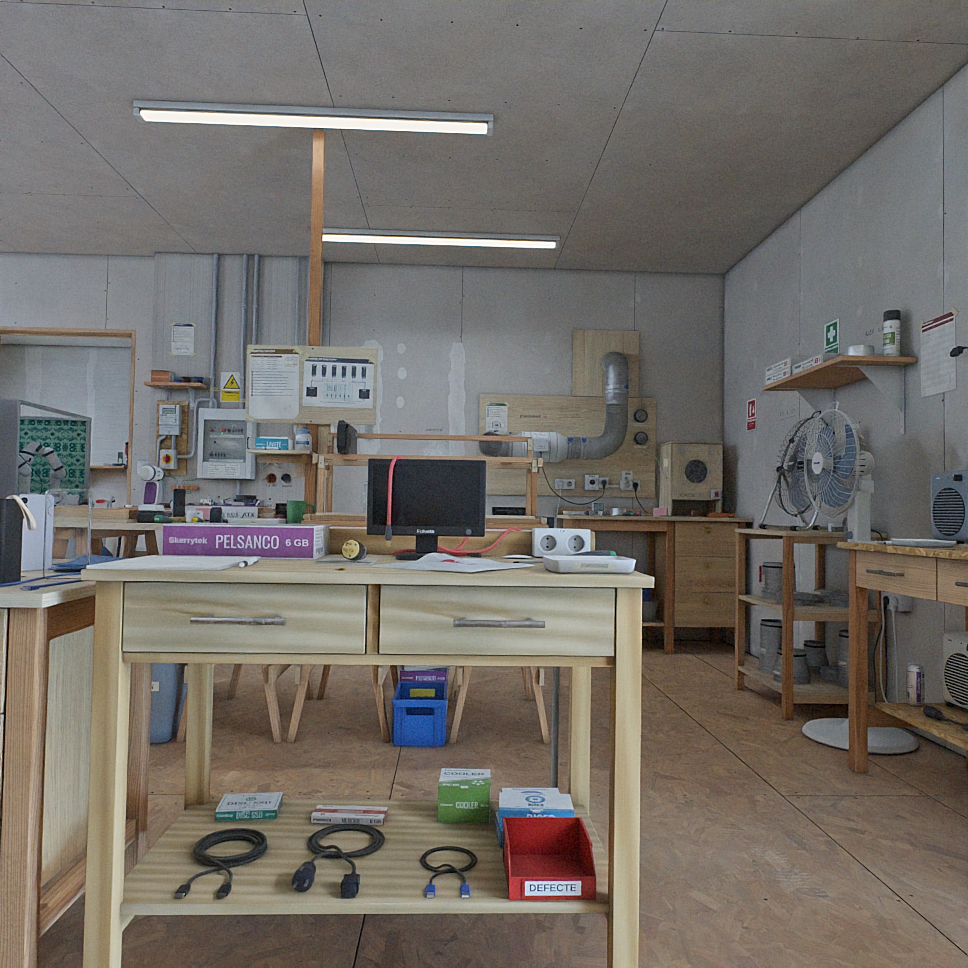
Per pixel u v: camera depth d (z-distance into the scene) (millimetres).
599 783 2413
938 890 1755
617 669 1272
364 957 1454
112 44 2758
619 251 4845
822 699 3214
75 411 8001
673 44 2702
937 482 2598
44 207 4287
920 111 3065
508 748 2753
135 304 5094
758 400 4641
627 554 5180
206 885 1323
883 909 1666
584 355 5197
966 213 2777
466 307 5189
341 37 2694
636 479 5181
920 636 3002
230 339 5014
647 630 5108
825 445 3054
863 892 1740
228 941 1500
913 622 3049
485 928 1563
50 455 6178
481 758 2637
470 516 1606
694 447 4934
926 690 2958
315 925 1563
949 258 2868
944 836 2055
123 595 1247
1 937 1231
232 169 3763
